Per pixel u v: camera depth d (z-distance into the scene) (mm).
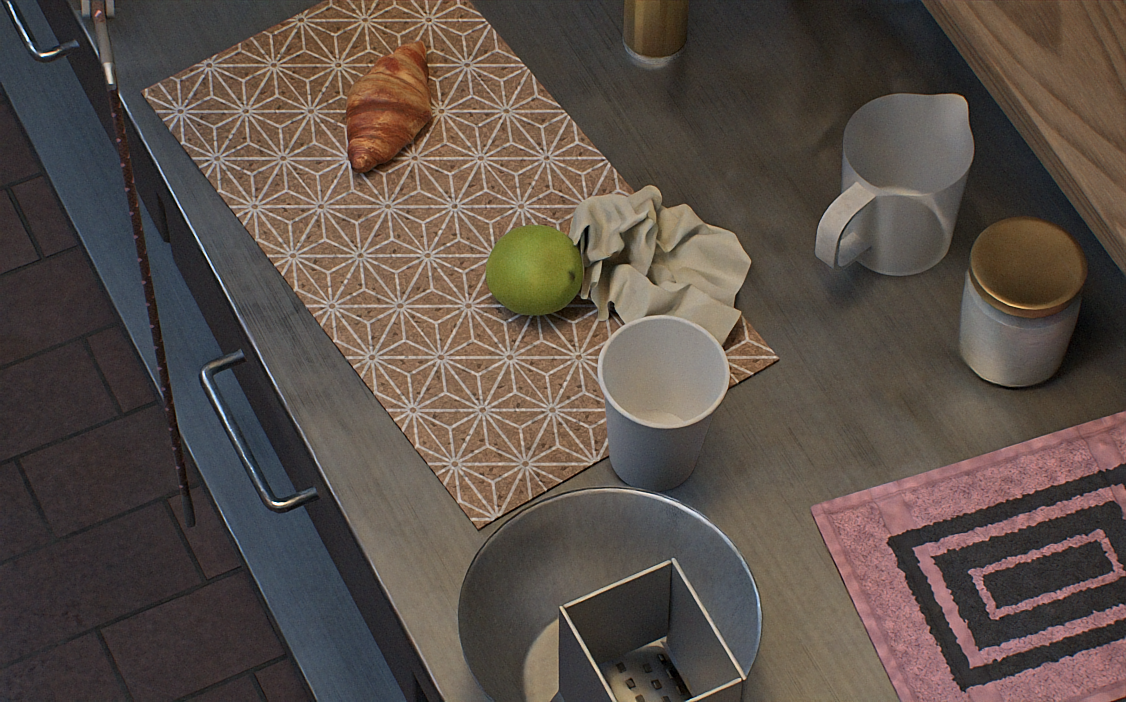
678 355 2199
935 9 2268
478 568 2095
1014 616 2166
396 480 2233
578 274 2278
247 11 2483
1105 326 2310
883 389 2278
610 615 1810
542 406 2265
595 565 2156
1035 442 2248
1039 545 2198
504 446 2246
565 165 2392
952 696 2130
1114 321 2313
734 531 2209
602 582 2163
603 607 1798
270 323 2311
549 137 2407
